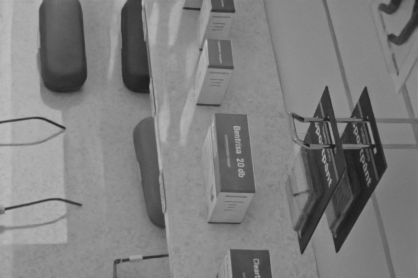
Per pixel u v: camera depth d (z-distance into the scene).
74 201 1.190
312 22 0.929
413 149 0.699
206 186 0.927
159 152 0.958
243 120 0.907
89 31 1.353
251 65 1.040
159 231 1.191
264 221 0.929
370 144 0.627
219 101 0.989
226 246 0.904
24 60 1.300
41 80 1.287
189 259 0.888
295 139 0.608
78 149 1.236
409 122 0.647
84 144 1.242
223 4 0.983
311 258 0.916
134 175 1.230
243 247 0.908
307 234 0.694
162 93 0.993
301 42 0.963
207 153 0.930
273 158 0.975
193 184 0.937
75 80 1.256
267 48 1.059
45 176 1.202
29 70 1.292
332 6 0.872
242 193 0.866
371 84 0.779
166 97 0.991
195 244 0.899
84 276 1.135
